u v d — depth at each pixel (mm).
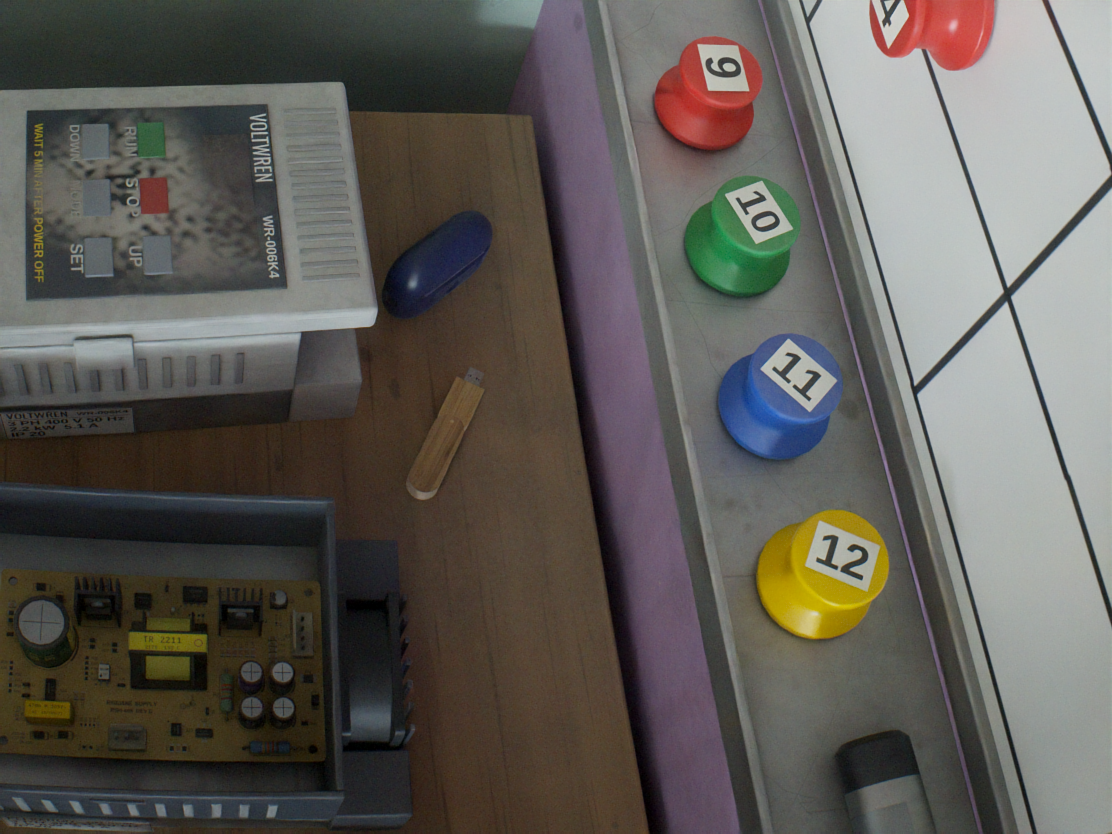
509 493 650
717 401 377
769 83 456
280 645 525
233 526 539
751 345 392
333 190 600
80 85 819
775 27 465
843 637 342
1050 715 300
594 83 726
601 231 705
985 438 338
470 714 577
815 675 333
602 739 585
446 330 697
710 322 393
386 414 659
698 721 549
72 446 602
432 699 576
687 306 394
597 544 646
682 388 364
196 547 551
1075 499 300
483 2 826
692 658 559
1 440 593
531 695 590
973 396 345
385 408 661
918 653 344
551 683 596
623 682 645
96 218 556
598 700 596
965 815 317
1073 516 300
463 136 775
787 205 399
